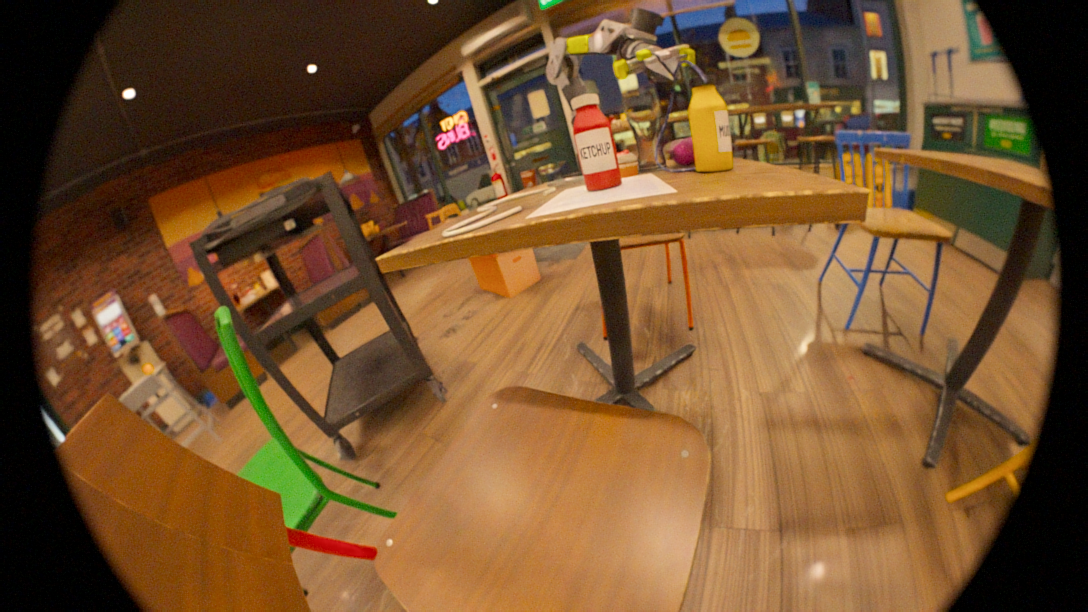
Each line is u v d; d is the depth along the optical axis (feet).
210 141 4.850
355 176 9.729
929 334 1.406
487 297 6.563
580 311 4.821
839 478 1.114
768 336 2.813
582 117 1.047
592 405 1.258
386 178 13.275
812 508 1.067
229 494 0.324
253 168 6.905
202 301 5.393
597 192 1.164
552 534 0.731
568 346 4.005
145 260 3.320
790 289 3.412
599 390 3.054
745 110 4.978
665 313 4.024
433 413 3.338
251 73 3.797
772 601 0.686
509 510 0.850
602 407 1.228
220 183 5.737
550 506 0.837
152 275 3.590
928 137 2.068
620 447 1.000
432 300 7.494
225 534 0.220
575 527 0.738
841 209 0.458
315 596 1.046
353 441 3.023
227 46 2.411
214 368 4.095
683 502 0.703
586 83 7.570
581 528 0.730
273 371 2.058
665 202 0.691
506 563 0.653
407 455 2.714
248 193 6.884
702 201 0.641
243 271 6.948
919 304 1.791
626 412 1.158
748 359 2.649
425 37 6.833
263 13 2.379
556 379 3.431
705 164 1.038
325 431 2.511
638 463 0.907
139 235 3.037
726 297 3.856
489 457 1.110
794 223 0.546
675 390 2.687
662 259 5.827
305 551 1.462
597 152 1.088
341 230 2.368
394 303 4.810
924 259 2.296
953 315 1.264
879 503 0.746
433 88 9.059
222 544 0.193
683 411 2.410
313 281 9.427
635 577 0.528
